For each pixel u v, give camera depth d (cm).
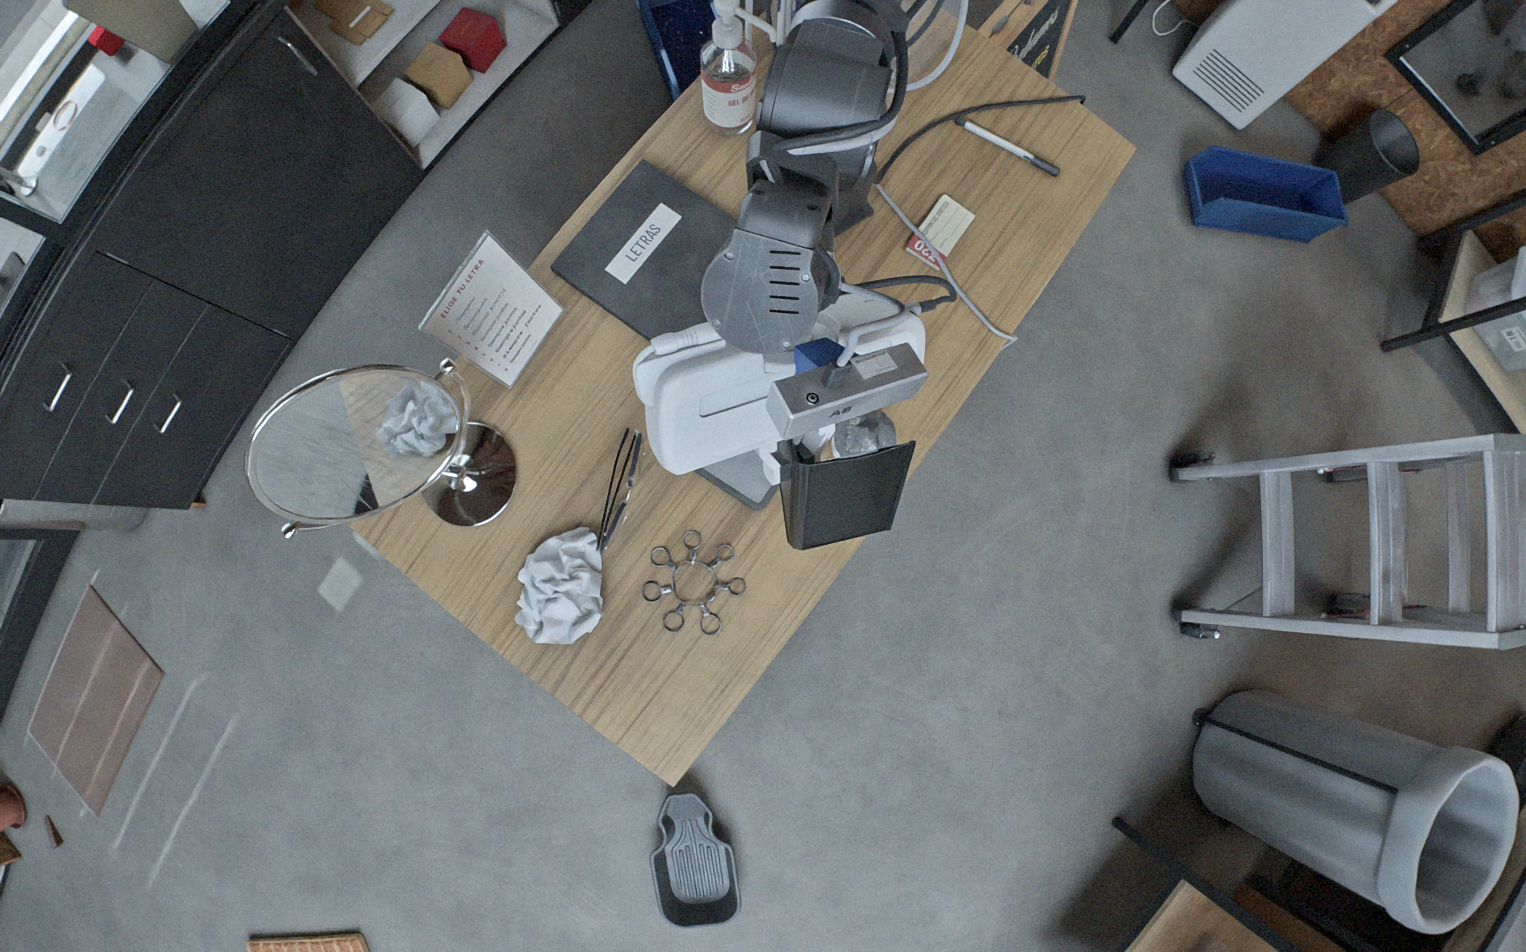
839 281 30.8
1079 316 158.6
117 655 153.1
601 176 159.3
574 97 160.3
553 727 154.0
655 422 37.0
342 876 151.9
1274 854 153.2
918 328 39.0
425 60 140.4
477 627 65.6
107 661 153.0
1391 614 103.0
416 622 154.8
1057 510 156.7
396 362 157.2
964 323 67.0
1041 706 154.8
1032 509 156.6
